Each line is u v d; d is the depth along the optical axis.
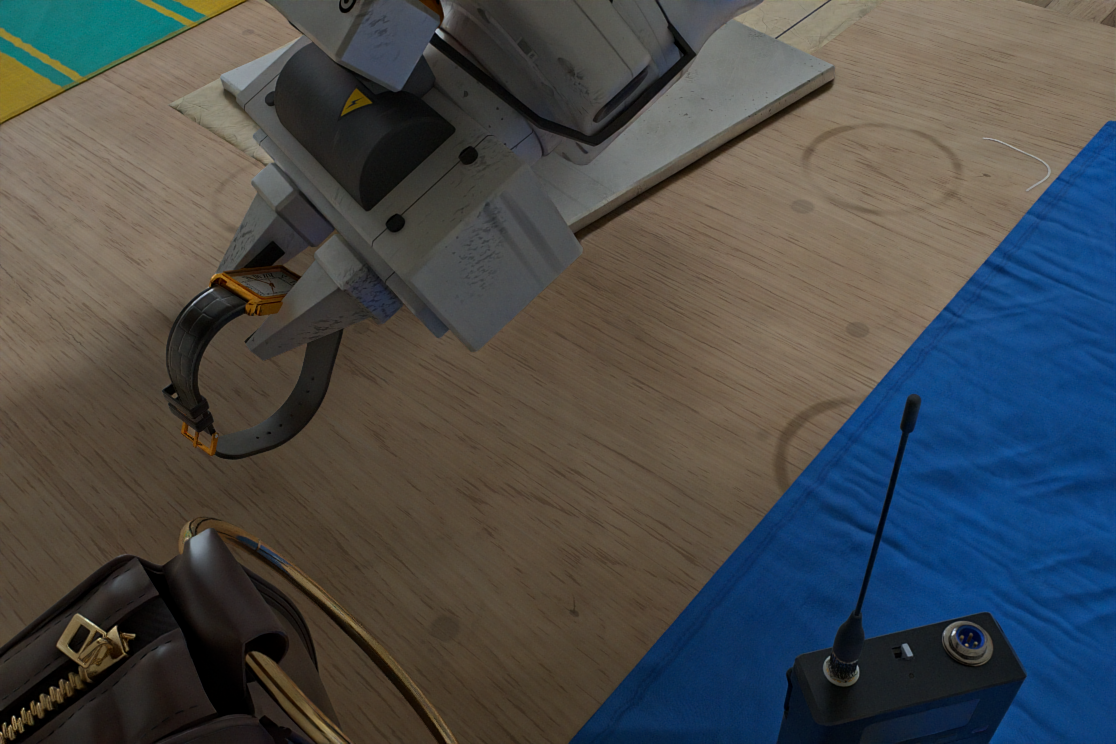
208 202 0.612
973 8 0.707
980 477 0.439
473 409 0.486
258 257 0.377
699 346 0.504
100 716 0.210
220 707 0.319
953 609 0.398
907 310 0.512
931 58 0.667
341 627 0.311
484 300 0.340
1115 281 0.514
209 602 0.219
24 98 0.707
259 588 0.269
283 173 0.379
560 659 0.395
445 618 0.411
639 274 0.543
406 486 0.457
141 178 0.634
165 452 0.480
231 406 0.498
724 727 0.372
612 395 0.486
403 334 0.524
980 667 0.292
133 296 0.558
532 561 0.426
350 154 0.328
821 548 0.420
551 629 0.404
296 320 0.351
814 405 0.474
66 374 0.520
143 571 0.230
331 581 0.426
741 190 0.586
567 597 0.413
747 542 0.425
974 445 0.451
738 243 0.555
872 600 0.403
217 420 0.492
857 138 0.613
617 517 0.438
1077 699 0.370
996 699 0.296
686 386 0.487
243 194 0.616
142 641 0.220
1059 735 0.362
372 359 0.513
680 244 0.557
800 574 0.413
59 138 0.671
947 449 0.450
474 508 0.447
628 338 0.511
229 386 0.507
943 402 0.469
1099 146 0.590
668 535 0.430
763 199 0.579
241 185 0.622
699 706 0.378
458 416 0.483
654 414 0.476
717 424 0.470
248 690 0.223
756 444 0.460
